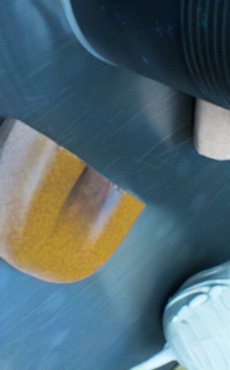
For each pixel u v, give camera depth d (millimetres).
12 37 219
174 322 347
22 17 218
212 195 363
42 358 318
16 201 202
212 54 169
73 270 236
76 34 236
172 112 301
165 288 374
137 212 249
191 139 323
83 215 231
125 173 297
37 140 201
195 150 330
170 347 358
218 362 331
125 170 296
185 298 352
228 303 337
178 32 176
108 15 204
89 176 225
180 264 373
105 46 224
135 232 325
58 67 240
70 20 231
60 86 245
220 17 159
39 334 307
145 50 199
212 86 183
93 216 235
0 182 202
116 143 283
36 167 201
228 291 341
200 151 306
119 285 337
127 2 191
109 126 275
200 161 338
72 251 230
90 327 336
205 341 330
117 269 329
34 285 288
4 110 231
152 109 290
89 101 259
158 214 333
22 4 216
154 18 183
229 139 291
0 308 279
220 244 398
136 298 356
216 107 287
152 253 346
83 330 333
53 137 254
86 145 270
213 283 350
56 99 246
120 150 287
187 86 199
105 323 345
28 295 288
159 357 356
